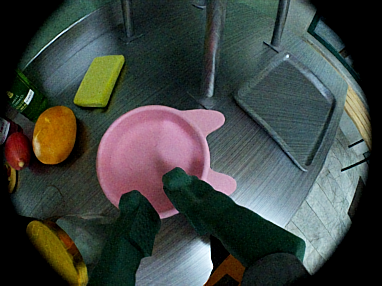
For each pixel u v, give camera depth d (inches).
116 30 13.03
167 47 11.62
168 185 3.89
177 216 7.76
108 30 13.04
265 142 8.96
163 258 6.96
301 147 8.68
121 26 13.25
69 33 9.96
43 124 7.02
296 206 7.62
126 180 7.39
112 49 11.91
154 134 8.13
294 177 8.21
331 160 38.60
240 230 2.05
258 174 8.37
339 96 10.33
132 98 10.05
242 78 10.49
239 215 2.32
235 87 10.22
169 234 7.44
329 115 9.22
